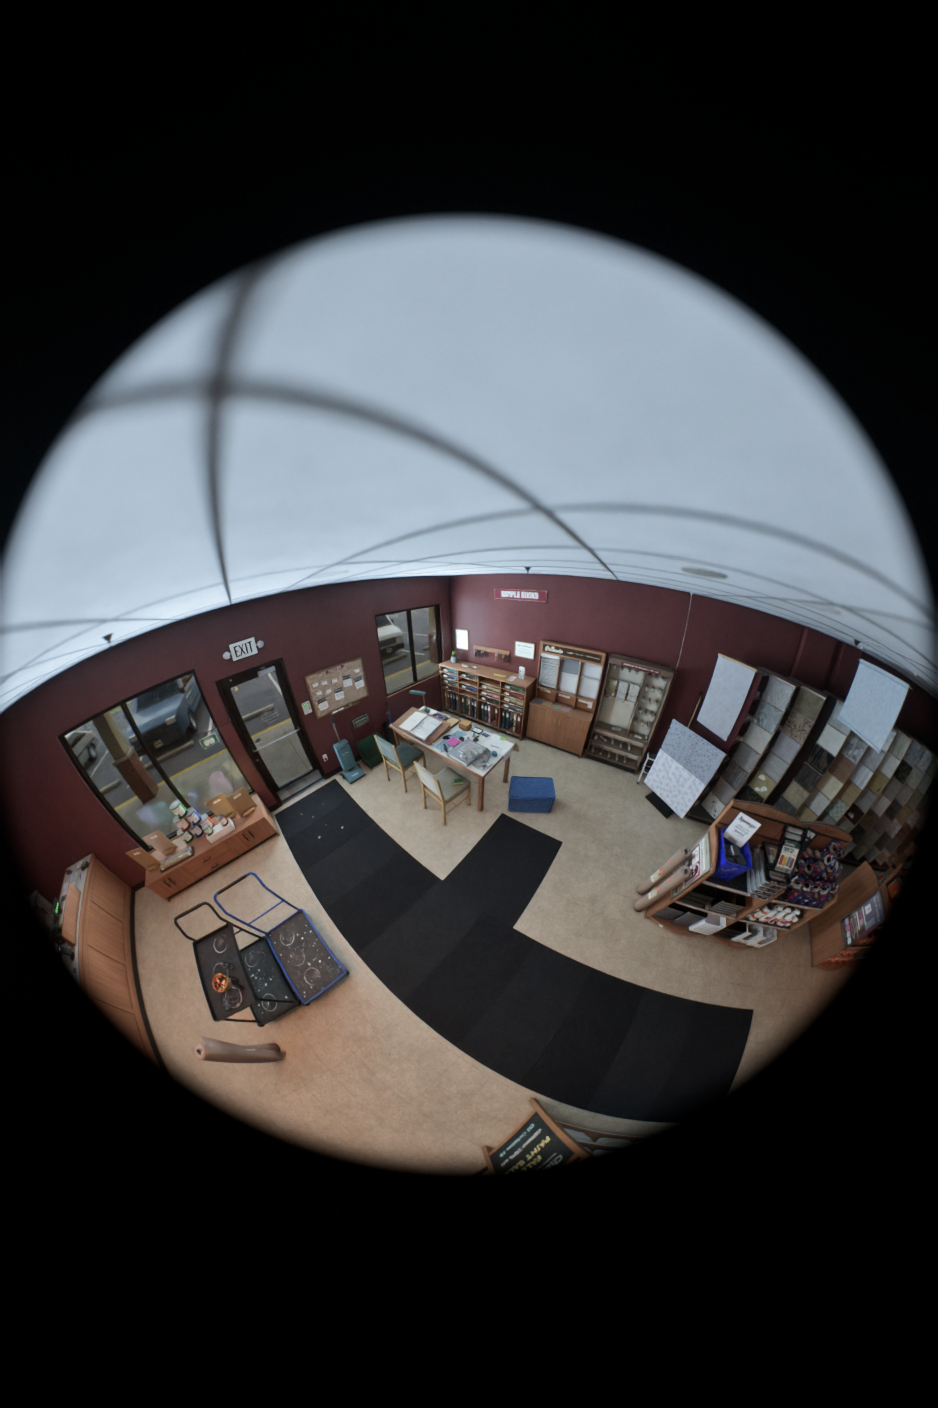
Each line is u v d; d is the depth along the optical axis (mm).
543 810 2905
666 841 2101
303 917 1418
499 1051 561
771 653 1548
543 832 2632
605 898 1708
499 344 56
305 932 1287
